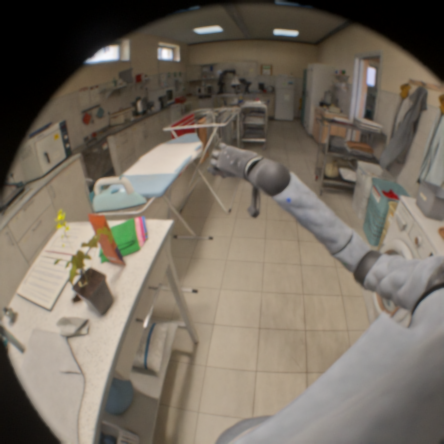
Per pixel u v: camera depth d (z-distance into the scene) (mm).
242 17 2490
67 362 416
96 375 421
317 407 127
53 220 1651
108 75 2266
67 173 1726
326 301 1674
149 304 746
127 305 572
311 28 2932
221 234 2193
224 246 2076
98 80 2101
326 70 3547
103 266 671
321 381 145
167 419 1059
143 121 3035
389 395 72
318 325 1534
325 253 2034
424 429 50
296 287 1766
